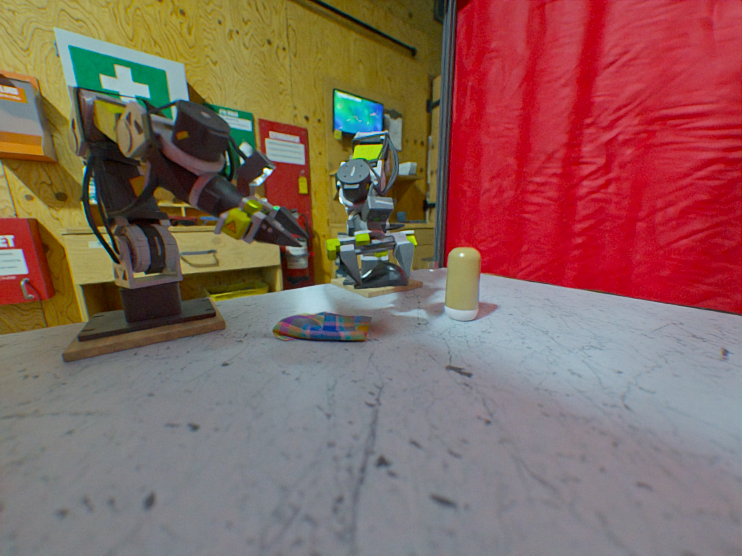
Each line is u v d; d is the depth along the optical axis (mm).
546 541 163
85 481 204
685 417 265
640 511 180
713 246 566
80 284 1009
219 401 291
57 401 295
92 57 1097
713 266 570
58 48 1045
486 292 723
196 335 462
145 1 1258
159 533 169
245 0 1478
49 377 342
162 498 190
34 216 1164
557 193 775
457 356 383
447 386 314
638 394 299
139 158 370
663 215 610
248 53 1522
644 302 627
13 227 1075
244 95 1542
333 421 260
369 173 447
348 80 1894
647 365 358
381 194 483
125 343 409
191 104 326
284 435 244
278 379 330
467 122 957
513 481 200
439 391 305
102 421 265
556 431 247
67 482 204
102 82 1123
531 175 814
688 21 555
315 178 1864
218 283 1614
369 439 239
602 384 317
